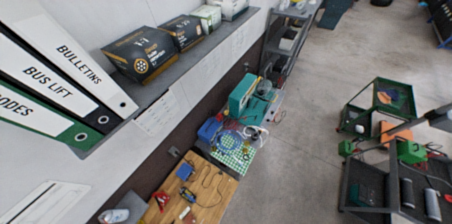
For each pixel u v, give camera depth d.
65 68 0.267
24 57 0.223
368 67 3.401
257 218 1.800
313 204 1.861
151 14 0.588
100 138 0.382
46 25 0.228
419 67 3.324
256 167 2.164
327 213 1.799
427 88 2.938
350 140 2.351
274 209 1.847
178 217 1.111
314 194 1.926
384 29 4.413
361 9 5.349
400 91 1.859
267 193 1.956
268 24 1.820
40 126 0.272
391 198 1.209
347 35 4.298
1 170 0.419
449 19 3.623
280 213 1.820
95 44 0.477
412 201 1.144
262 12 1.575
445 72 3.190
